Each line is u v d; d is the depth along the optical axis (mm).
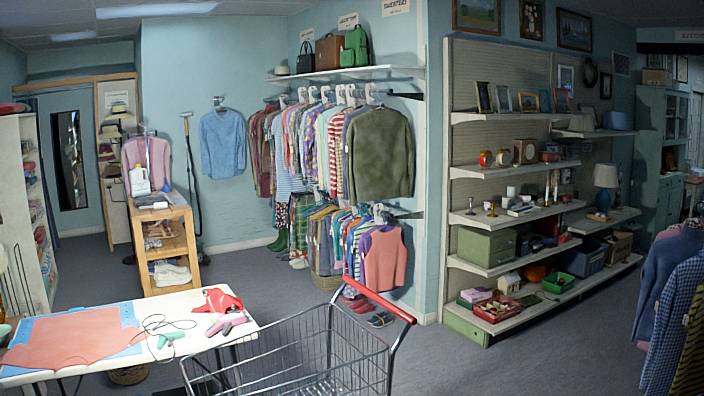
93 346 1699
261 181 4759
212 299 2102
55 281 3878
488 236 3026
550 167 3285
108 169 4332
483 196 3445
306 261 4673
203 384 2372
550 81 3636
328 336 1975
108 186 4544
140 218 2972
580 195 4114
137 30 4735
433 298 3448
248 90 4914
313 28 4412
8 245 3052
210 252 5025
